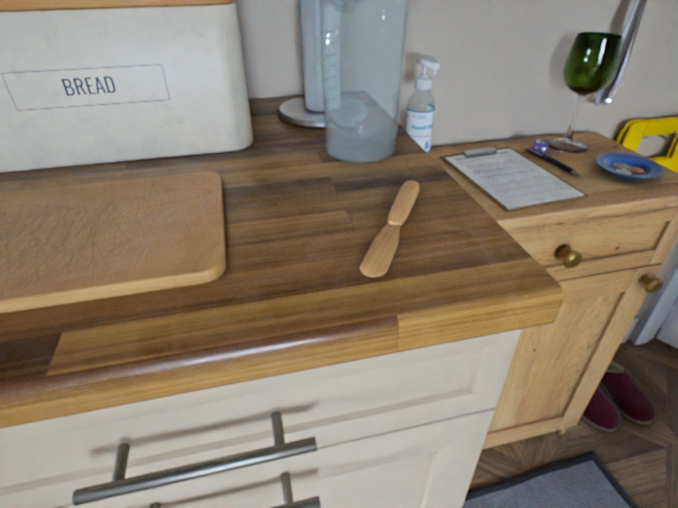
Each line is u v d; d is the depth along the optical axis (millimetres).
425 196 489
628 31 840
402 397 436
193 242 395
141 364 300
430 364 416
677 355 1460
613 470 1146
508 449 1194
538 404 1074
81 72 500
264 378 361
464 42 824
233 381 325
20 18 459
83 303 347
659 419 1266
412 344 350
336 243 414
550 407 1097
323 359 335
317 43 627
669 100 1012
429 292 357
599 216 720
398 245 411
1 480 368
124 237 402
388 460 488
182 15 491
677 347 1470
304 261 391
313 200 483
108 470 386
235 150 597
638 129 986
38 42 474
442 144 939
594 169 822
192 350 308
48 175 536
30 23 463
